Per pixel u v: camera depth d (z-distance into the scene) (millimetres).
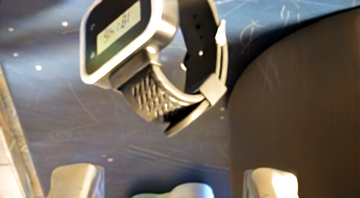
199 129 531
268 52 463
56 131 524
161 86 369
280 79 445
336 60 428
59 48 459
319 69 430
